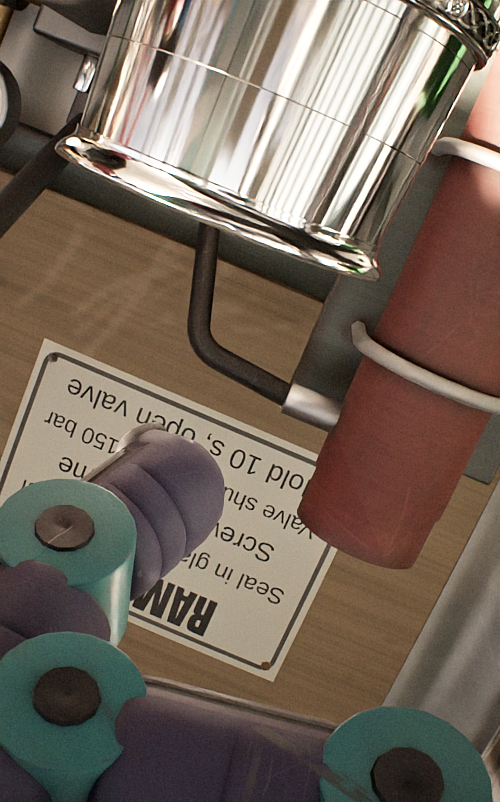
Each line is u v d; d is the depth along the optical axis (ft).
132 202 2.228
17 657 0.266
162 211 2.226
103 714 0.256
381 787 0.247
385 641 2.253
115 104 0.660
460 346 1.424
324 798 0.245
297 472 2.183
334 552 2.216
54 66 2.341
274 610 2.261
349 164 0.646
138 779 0.247
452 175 1.437
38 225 2.122
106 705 0.259
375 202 0.681
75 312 2.156
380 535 1.506
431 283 1.434
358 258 0.693
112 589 0.336
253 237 0.635
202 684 2.324
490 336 1.423
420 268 1.453
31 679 0.261
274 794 0.246
